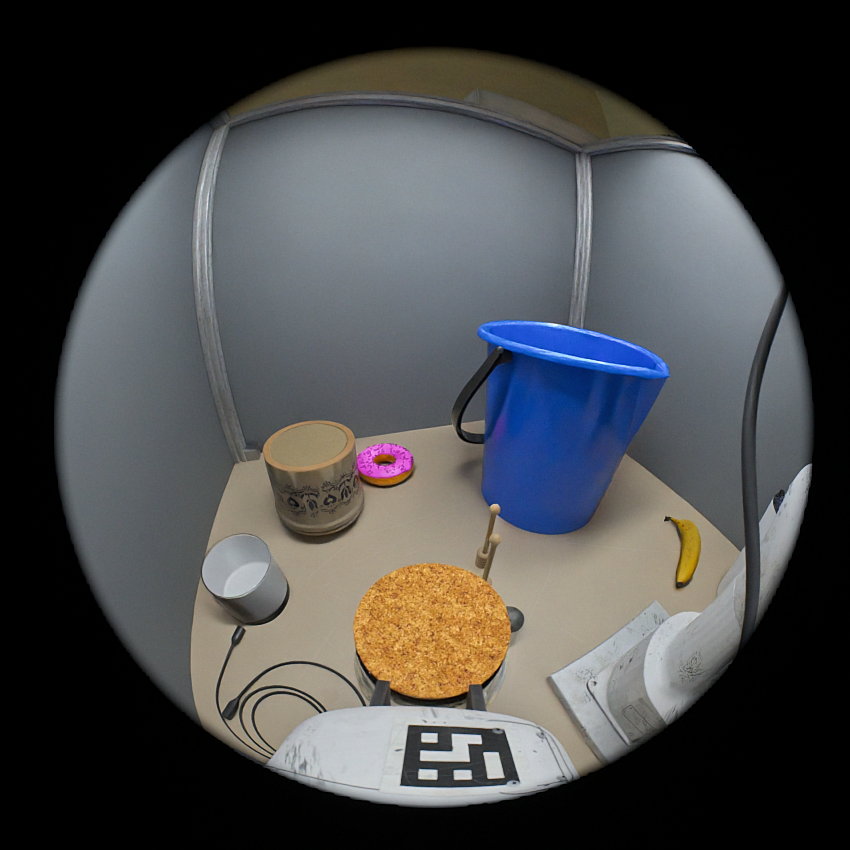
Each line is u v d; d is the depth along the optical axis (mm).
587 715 150
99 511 120
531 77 573
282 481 321
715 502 357
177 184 184
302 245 414
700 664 85
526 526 400
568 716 162
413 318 548
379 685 68
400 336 557
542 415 313
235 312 424
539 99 692
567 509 364
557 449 321
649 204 356
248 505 424
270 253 399
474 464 556
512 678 215
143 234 159
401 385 607
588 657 212
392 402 619
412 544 384
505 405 351
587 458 317
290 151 308
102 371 143
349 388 572
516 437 351
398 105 308
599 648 219
